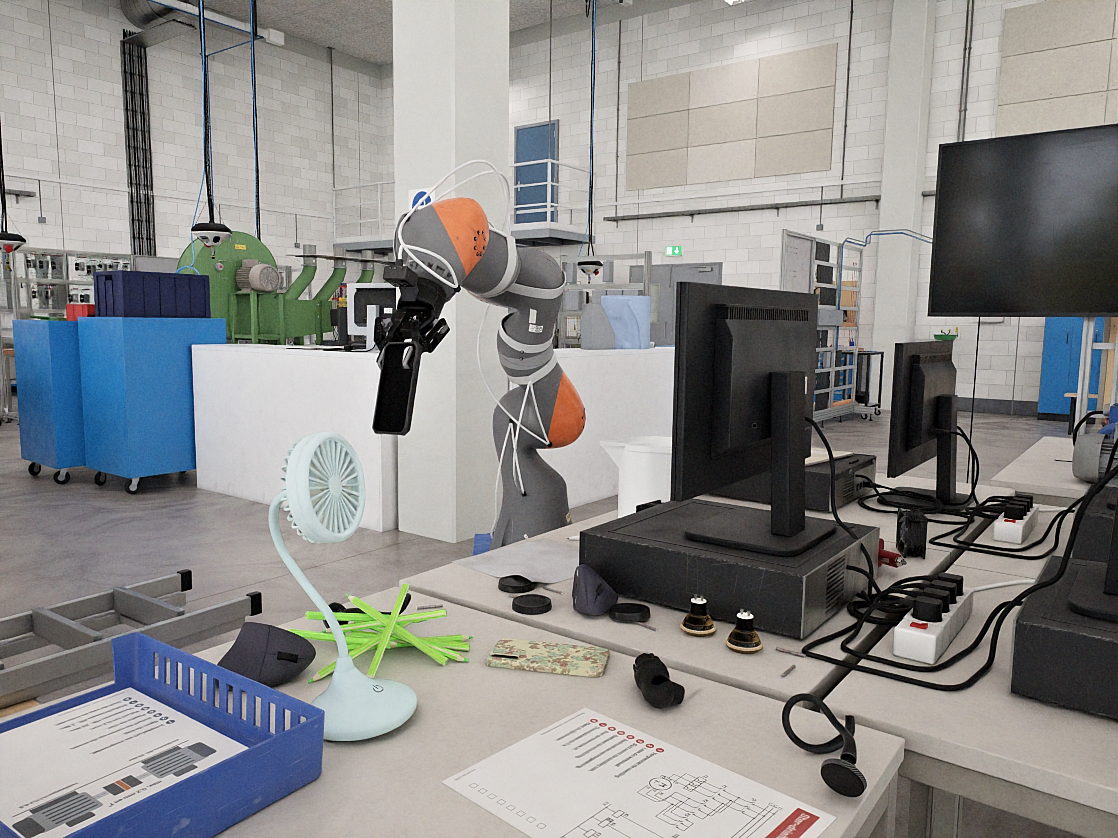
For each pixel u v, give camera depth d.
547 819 0.724
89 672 2.264
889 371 11.584
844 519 1.857
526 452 2.121
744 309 1.217
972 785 0.868
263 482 5.249
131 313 5.380
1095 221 3.633
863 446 8.073
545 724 0.896
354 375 4.620
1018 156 3.787
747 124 12.999
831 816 0.735
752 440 1.243
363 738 0.848
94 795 0.743
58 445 5.694
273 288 9.078
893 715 0.928
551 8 13.453
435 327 1.360
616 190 14.553
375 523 4.620
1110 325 4.818
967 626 1.206
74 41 13.039
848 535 1.345
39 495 5.438
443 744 0.851
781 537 1.280
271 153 15.945
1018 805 0.843
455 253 1.432
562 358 5.031
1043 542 1.683
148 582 2.768
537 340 1.926
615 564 1.309
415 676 1.012
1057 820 0.823
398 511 4.676
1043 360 10.442
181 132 14.506
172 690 0.935
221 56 14.988
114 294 5.404
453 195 4.182
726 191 13.300
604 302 5.880
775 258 12.944
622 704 0.945
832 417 9.743
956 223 3.964
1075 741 0.877
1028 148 3.761
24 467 6.428
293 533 4.546
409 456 4.535
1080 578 1.093
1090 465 2.283
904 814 2.009
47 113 12.811
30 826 0.698
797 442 1.292
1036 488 2.296
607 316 5.852
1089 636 0.923
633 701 0.952
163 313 5.548
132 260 9.611
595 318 5.594
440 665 1.045
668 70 13.783
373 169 17.959
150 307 5.475
